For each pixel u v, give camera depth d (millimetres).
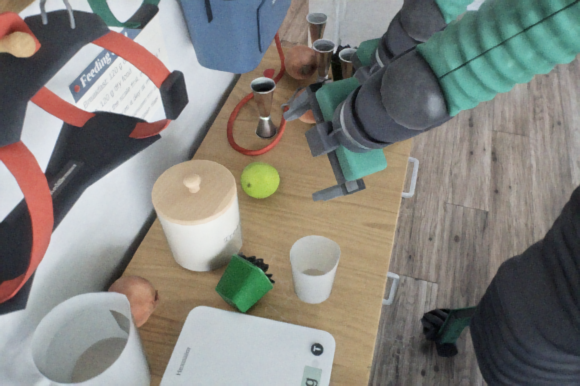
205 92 1012
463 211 1897
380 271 792
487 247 1787
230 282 717
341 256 810
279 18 872
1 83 381
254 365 673
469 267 1731
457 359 1514
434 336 1515
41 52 403
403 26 674
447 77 391
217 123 1029
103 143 509
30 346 634
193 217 694
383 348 1537
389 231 844
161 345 711
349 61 973
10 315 587
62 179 472
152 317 740
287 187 911
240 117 1041
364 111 484
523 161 2074
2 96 372
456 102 400
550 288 960
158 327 729
